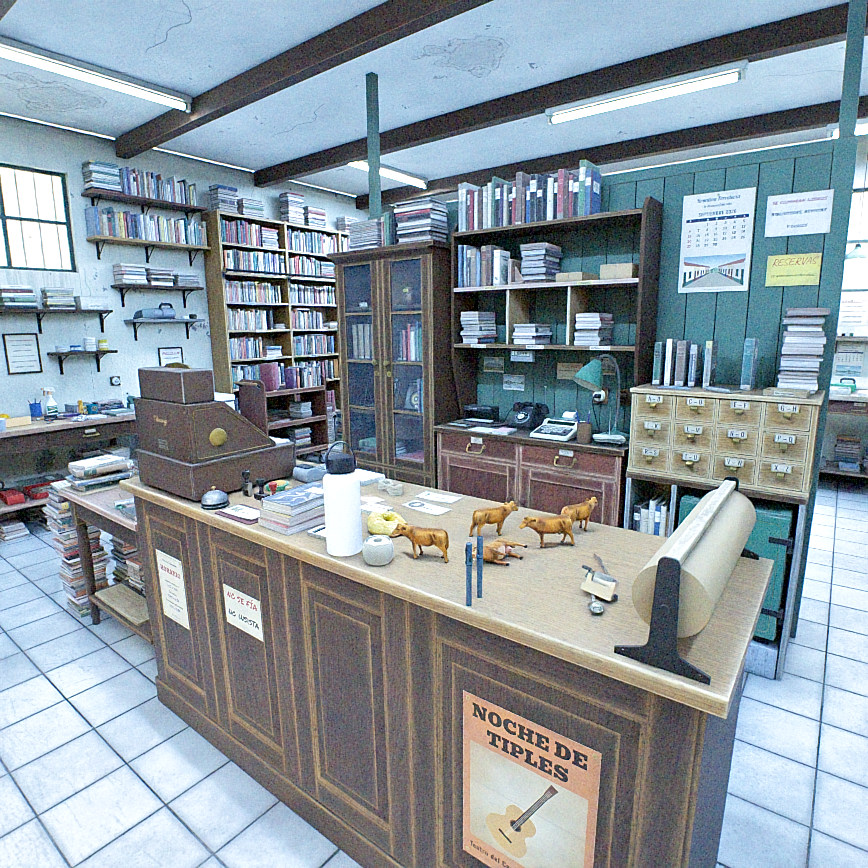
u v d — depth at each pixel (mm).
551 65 3516
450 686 1195
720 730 1064
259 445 1927
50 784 1786
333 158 5122
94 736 2010
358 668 1380
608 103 3632
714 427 2301
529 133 4795
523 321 3129
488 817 1188
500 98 4015
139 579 2788
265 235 5770
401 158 5490
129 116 4236
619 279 2580
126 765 1874
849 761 1846
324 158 5192
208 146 5008
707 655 919
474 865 1243
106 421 4253
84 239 4638
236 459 1854
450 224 3402
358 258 3389
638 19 2964
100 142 4642
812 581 3183
